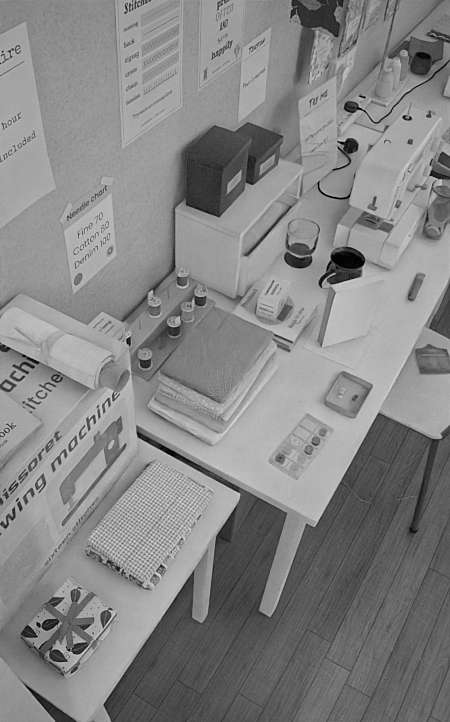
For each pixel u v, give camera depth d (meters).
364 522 2.117
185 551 1.254
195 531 1.282
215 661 1.818
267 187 1.651
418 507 2.010
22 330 1.045
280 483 1.359
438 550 2.063
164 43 1.257
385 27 2.484
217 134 1.525
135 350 1.507
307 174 1.963
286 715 1.732
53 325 1.139
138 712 1.720
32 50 0.968
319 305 1.695
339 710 1.745
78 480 1.167
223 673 1.797
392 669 1.821
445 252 1.857
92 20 1.052
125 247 1.486
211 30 1.384
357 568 2.015
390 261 1.766
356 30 2.031
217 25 1.395
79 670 1.103
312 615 1.915
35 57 0.980
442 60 2.660
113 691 1.751
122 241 1.463
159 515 1.242
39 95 1.026
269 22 1.612
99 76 1.136
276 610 1.920
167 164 1.487
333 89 1.910
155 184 1.479
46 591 1.189
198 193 1.542
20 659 1.108
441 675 1.813
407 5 2.619
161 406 1.429
